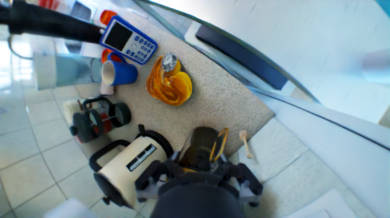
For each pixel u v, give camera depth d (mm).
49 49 570
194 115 321
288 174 113
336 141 81
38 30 154
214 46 817
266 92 405
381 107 124
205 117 312
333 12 145
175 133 355
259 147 219
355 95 163
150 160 288
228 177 134
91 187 286
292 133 165
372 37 107
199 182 103
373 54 107
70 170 274
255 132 275
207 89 294
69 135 359
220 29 269
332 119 100
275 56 233
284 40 216
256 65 722
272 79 704
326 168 72
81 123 227
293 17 193
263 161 177
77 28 254
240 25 244
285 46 219
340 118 88
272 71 693
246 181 98
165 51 309
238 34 251
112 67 312
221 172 112
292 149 136
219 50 847
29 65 366
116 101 422
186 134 343
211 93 293
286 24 205
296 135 153
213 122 307
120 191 186
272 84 718
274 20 213
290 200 85
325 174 69
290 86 745
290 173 112
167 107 344
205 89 296
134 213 307
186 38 936
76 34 263
